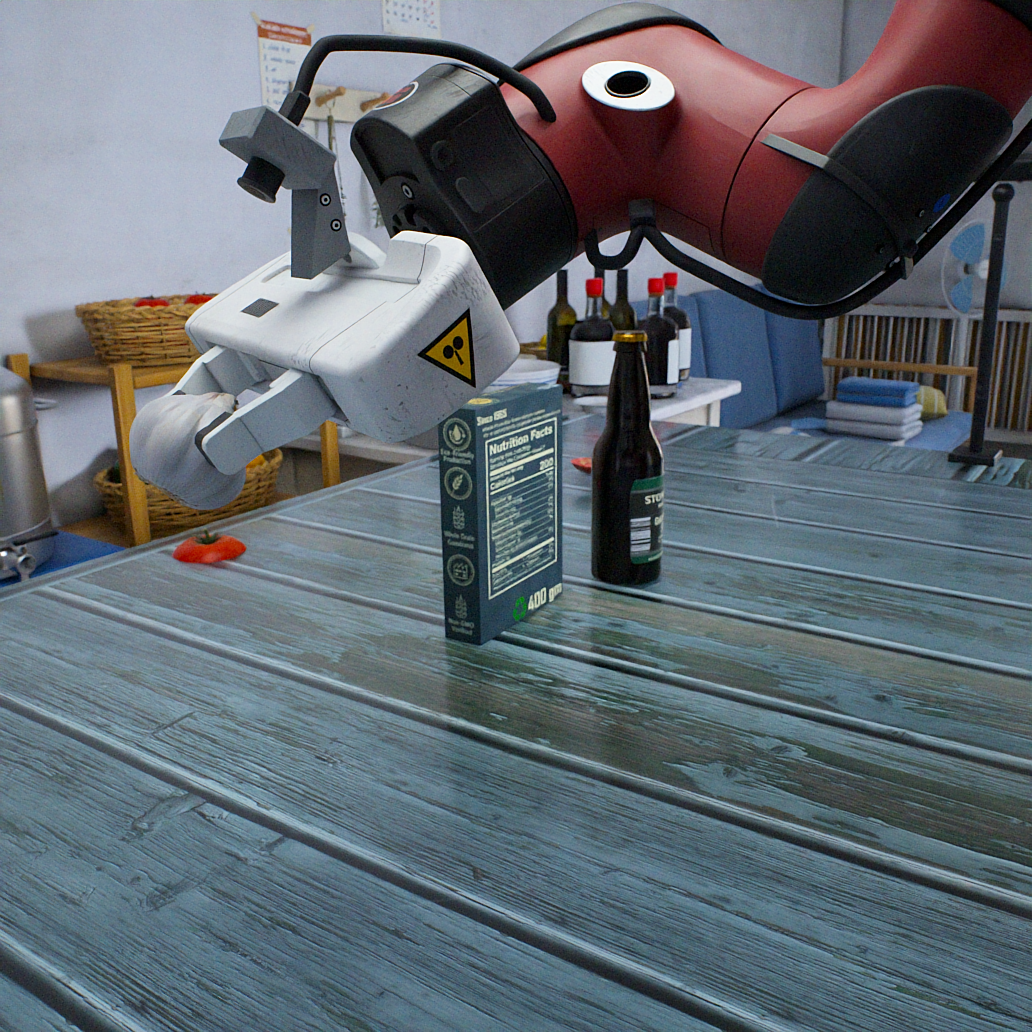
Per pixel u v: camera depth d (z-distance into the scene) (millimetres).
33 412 1450
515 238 445
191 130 1925
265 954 471
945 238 4790
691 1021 428
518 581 849
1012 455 4848
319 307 422
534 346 2916
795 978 451
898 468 1374
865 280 446
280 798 599
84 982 454
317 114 2160
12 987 451
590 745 656
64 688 745
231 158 2012
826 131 411
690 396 2439
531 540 858
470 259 378
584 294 3203
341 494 1270
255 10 2007
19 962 466
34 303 1718
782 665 769
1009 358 4662
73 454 1820
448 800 595
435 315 365
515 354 397
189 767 635
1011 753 637
